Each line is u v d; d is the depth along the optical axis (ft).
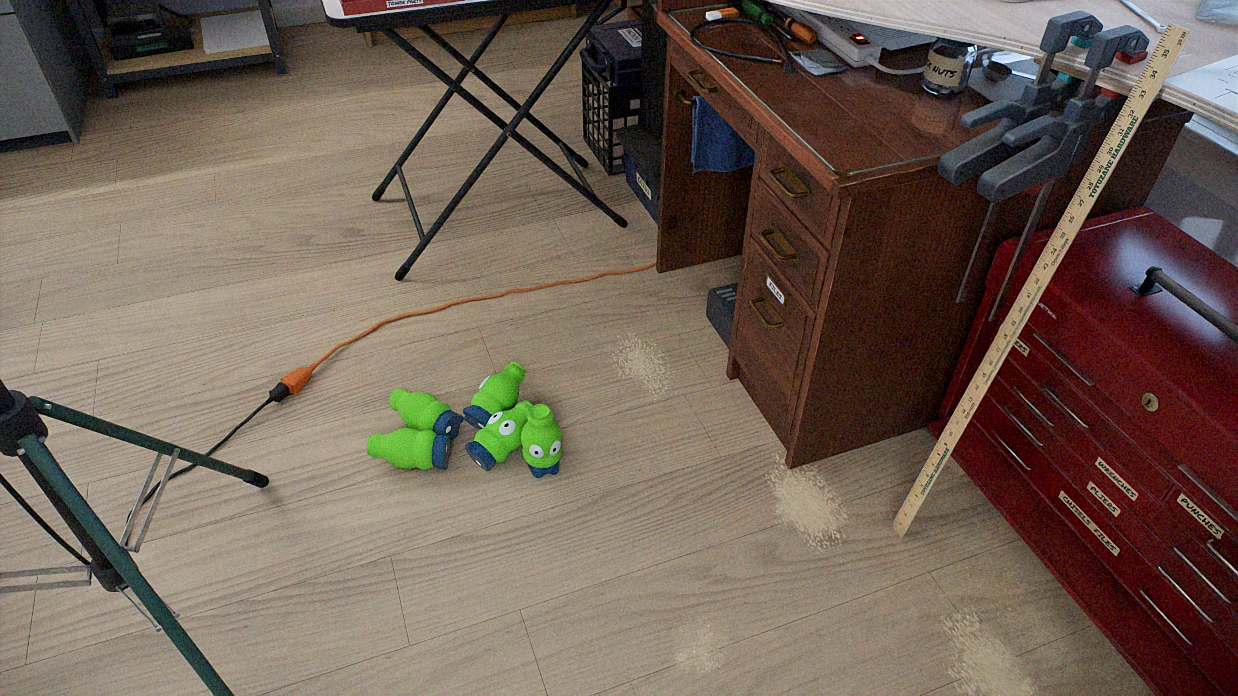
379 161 8.123
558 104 9.008
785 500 5.238
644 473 5.382
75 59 8.920
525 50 9.988
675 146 6.133
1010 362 4.775
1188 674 4.083
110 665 4.417
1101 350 4.005
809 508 5.194
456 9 5.430
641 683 4.376
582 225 7.377
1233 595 3.783
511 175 7.963
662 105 7.038
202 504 5.171
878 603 4.726
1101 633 4.607
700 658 4.479
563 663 4.450
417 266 6.927
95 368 6.023
